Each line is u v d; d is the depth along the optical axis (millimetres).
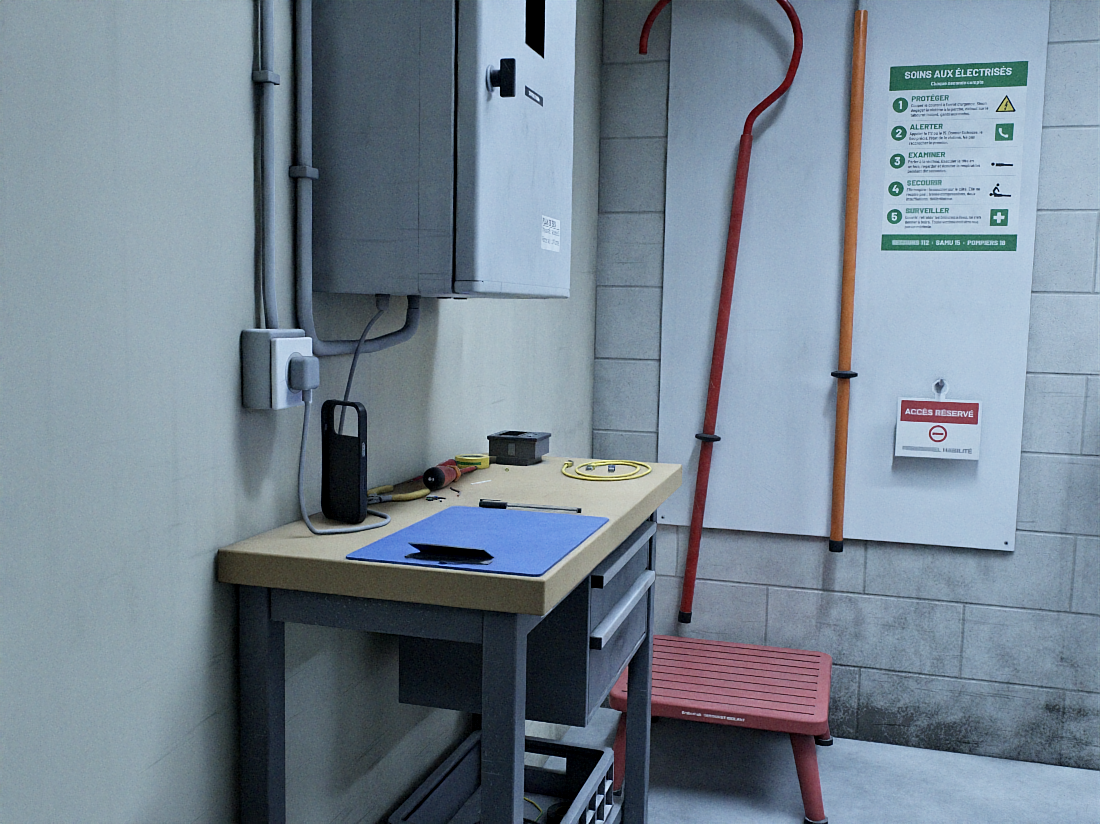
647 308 2861
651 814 2369
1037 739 2681
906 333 2670
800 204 2713
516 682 1153
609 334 2896
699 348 2819
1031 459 2626
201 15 1138
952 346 2642
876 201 2661
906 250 2651
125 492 1056
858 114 2599
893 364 2685
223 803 1252
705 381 2822
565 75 1666
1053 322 2584
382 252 1359
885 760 2684
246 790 1260
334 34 1350
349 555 1174
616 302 2883
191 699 1180
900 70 2617
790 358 2755
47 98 931
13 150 896
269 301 1263
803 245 2720
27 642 939
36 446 938
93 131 988
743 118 2734
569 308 2642
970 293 2619
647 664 1940
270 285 1263
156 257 1085
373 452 1599
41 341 938
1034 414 2614
